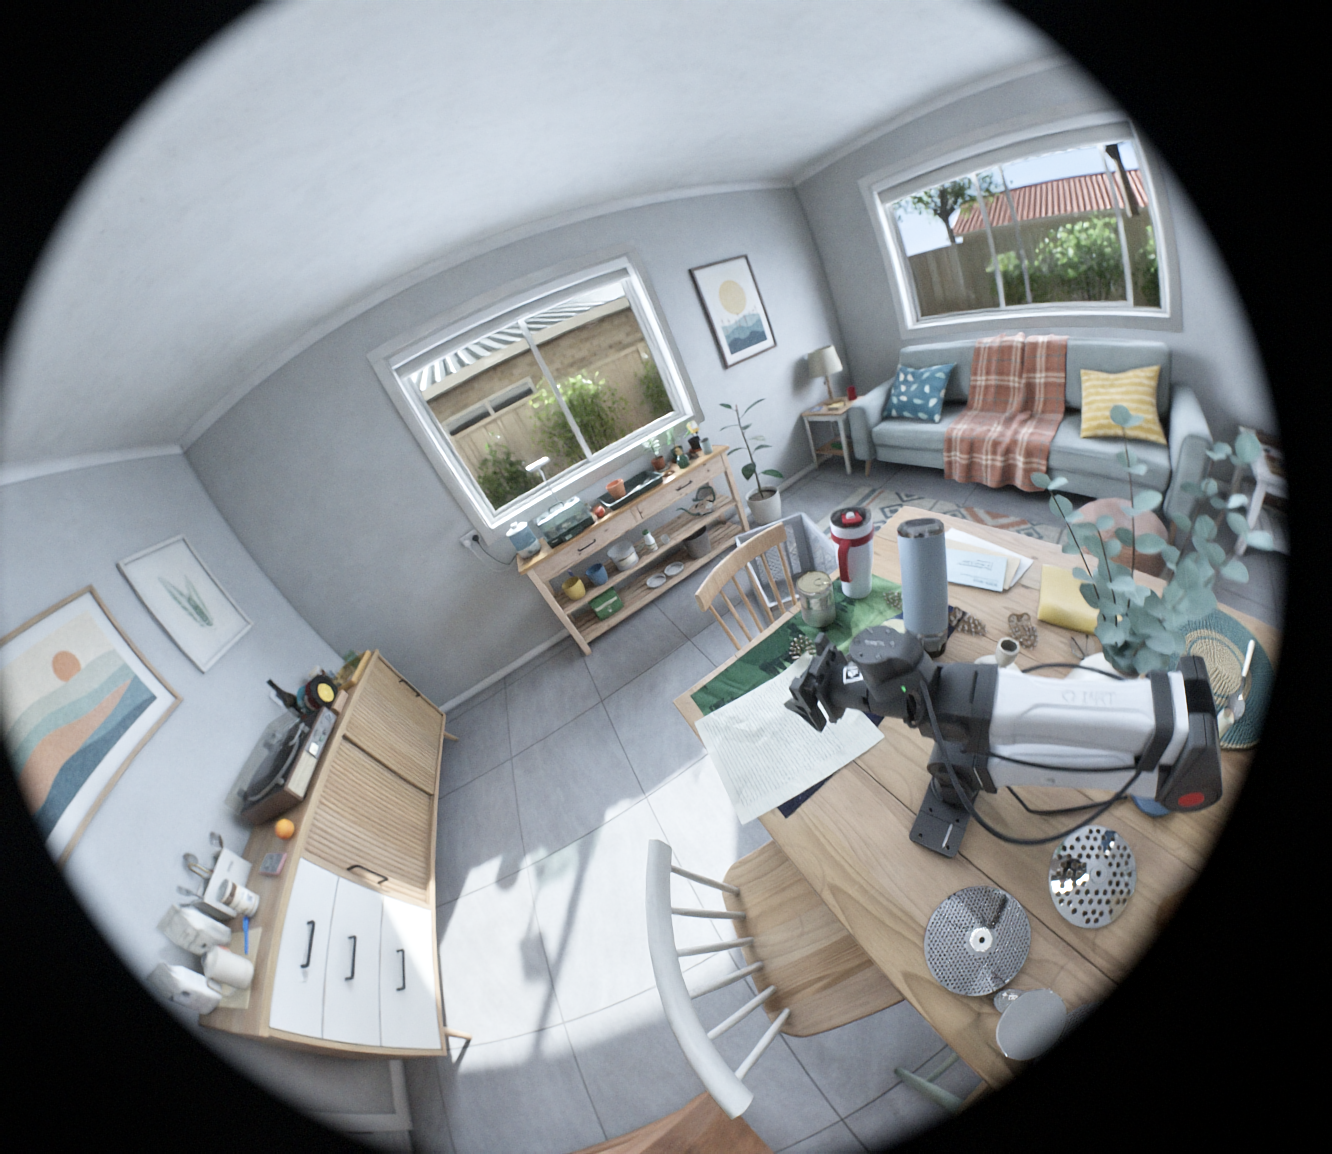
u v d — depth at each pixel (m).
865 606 0.664
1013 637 0.427
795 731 0.524
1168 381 0.518
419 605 1.899
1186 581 0.078
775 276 2.154
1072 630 0.359
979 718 0.217
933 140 0.976
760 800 0.454
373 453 1.579
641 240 1.754
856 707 0.353
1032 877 0.174
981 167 0.890
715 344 2.145
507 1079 0.359
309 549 1.557
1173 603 0.094
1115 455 0.769
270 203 0.488
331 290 1.081
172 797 0.468
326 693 1.172
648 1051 0.424
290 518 1.473
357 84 0.322
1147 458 0.628
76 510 0.431
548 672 2.087
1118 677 0.150
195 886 0.350
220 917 0.336
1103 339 0.783
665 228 1.776
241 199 0.401
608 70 0.609
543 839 1.156
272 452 1.346
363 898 0.653
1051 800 0.224
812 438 2.632
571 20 0.375
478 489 1.975
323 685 1.182
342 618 1.726
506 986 0.660
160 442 0.911
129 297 0.315
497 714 1.933
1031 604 0.445
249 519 1.368
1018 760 0.192
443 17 0.249
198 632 0.898
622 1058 0.415
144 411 0.686
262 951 0.289
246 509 1.348
